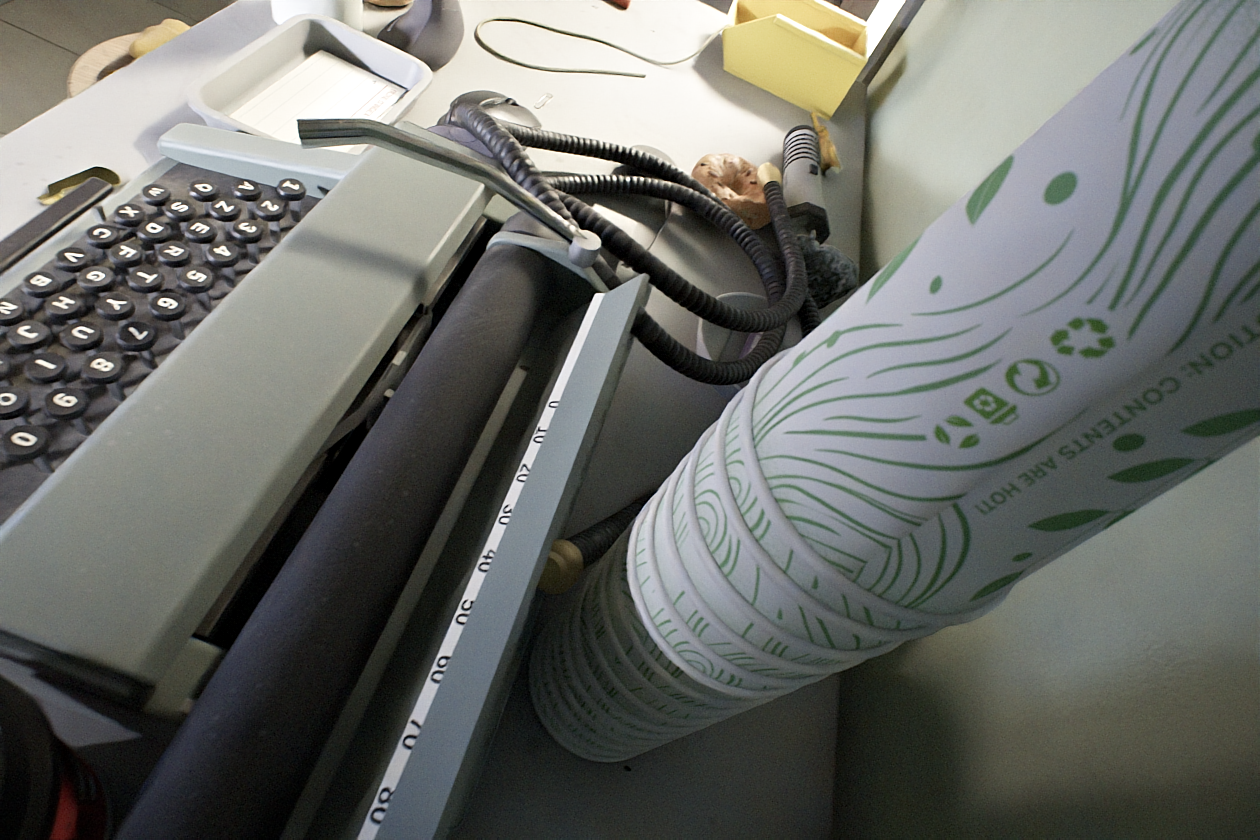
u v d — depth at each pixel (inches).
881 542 5.31
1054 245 3.89
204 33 20.82
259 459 9.39
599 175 21.98
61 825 7.60
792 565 6.07
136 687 7.69
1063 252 3.85
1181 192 3.39
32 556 7.94
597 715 10.97
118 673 7.57
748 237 21.44
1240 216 3.25
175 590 8.16
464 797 9.09
